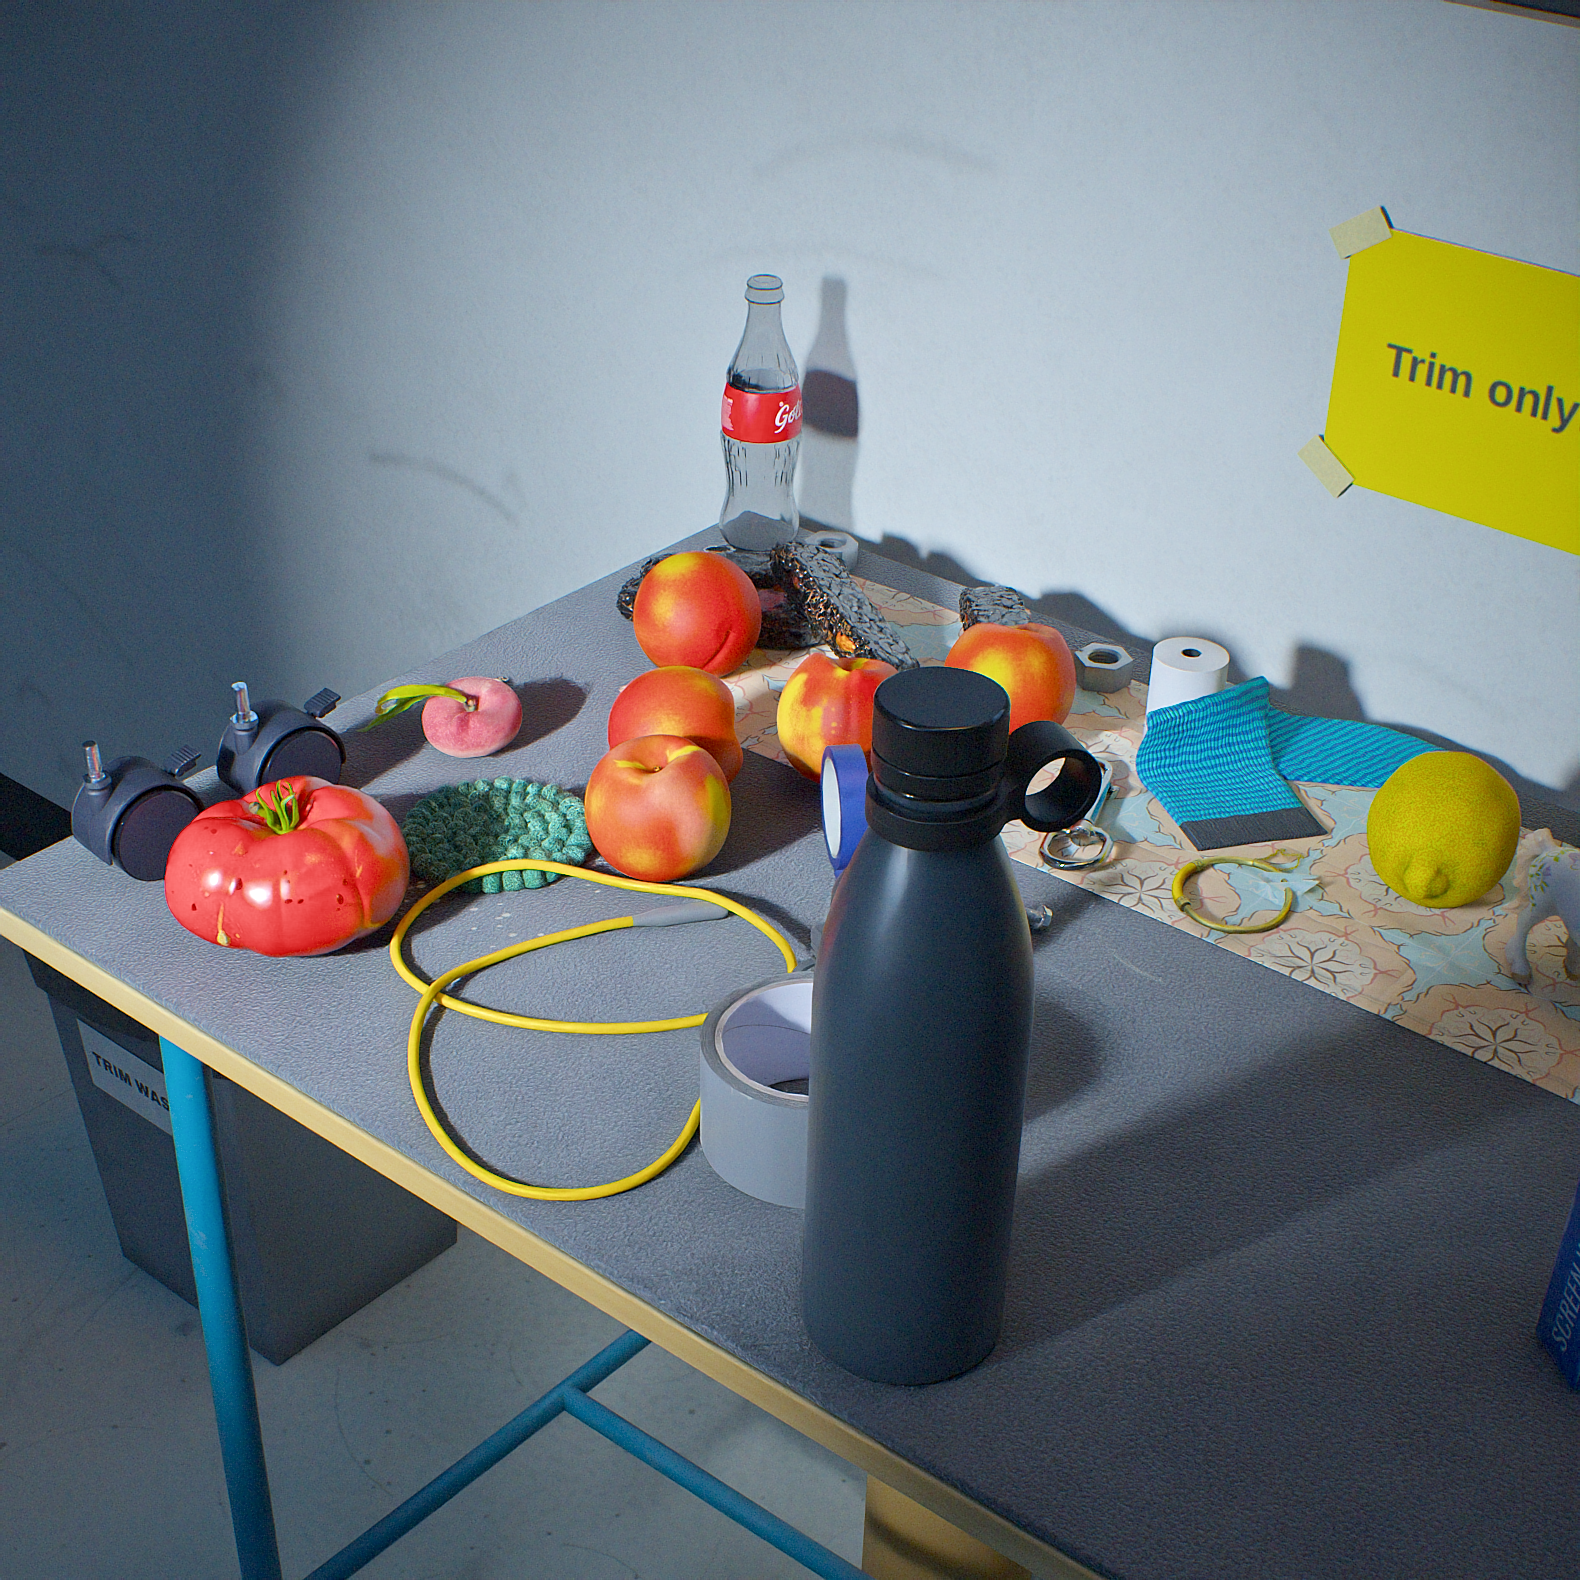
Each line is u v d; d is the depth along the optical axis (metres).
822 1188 0.870
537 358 1.712
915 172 1.417
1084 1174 1.012
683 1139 1.020
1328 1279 0.958
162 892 1.185
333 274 1.819
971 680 0.779
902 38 1.377
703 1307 0.943
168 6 1.801
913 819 0.774
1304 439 1.327
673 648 1.326
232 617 2.131
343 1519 1.844
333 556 1.987
